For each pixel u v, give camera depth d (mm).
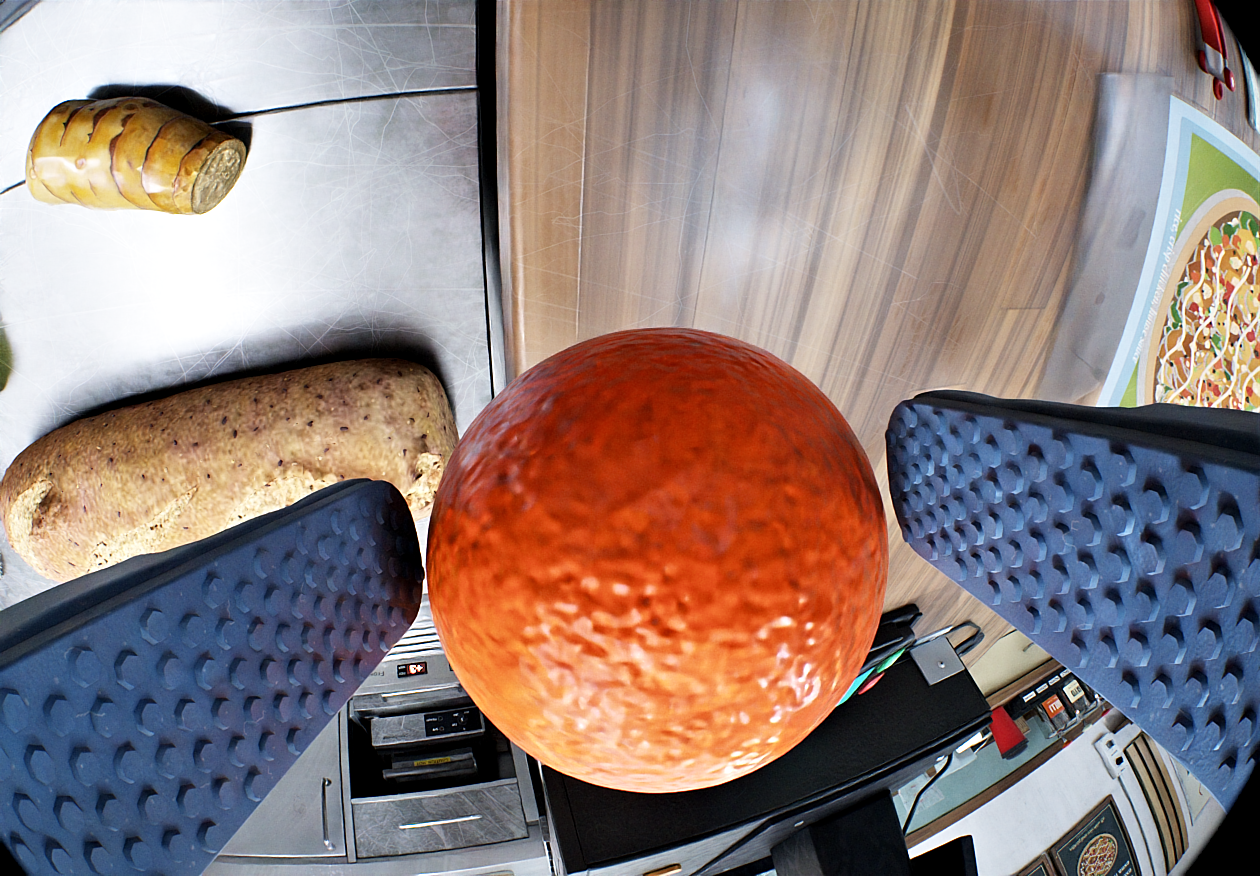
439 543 80
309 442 193
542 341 187
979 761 1678
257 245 185
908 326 226
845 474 75
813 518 68
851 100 157
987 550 59
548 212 159
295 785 1087
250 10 135
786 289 198
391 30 154
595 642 63
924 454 75
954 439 64
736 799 410
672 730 65
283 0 137
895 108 161
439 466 218
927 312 224
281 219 182
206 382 212
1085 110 174
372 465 201
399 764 1236
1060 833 1377
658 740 65
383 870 959
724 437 70
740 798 410
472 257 213
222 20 133
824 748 443
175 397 197
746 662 62
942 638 524
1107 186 203
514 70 132
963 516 64
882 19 141
